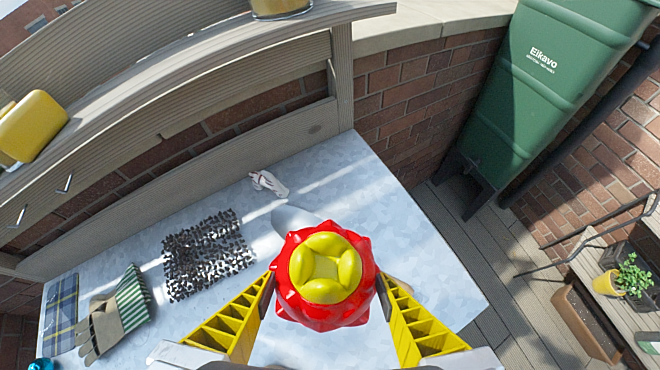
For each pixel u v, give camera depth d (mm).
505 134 760
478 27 525
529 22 469
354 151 532
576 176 744
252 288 110
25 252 353
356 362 297
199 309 364
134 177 428
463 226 1239
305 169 519
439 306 328
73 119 184
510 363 767
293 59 365
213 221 456
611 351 563
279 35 215
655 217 385
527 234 1129
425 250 387
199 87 322
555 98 503
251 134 447
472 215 1159
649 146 419
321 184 492
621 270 487
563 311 793
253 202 485
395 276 369
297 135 507
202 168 442
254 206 480
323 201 469
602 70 354
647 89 375
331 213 452
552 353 729
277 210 462
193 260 402
